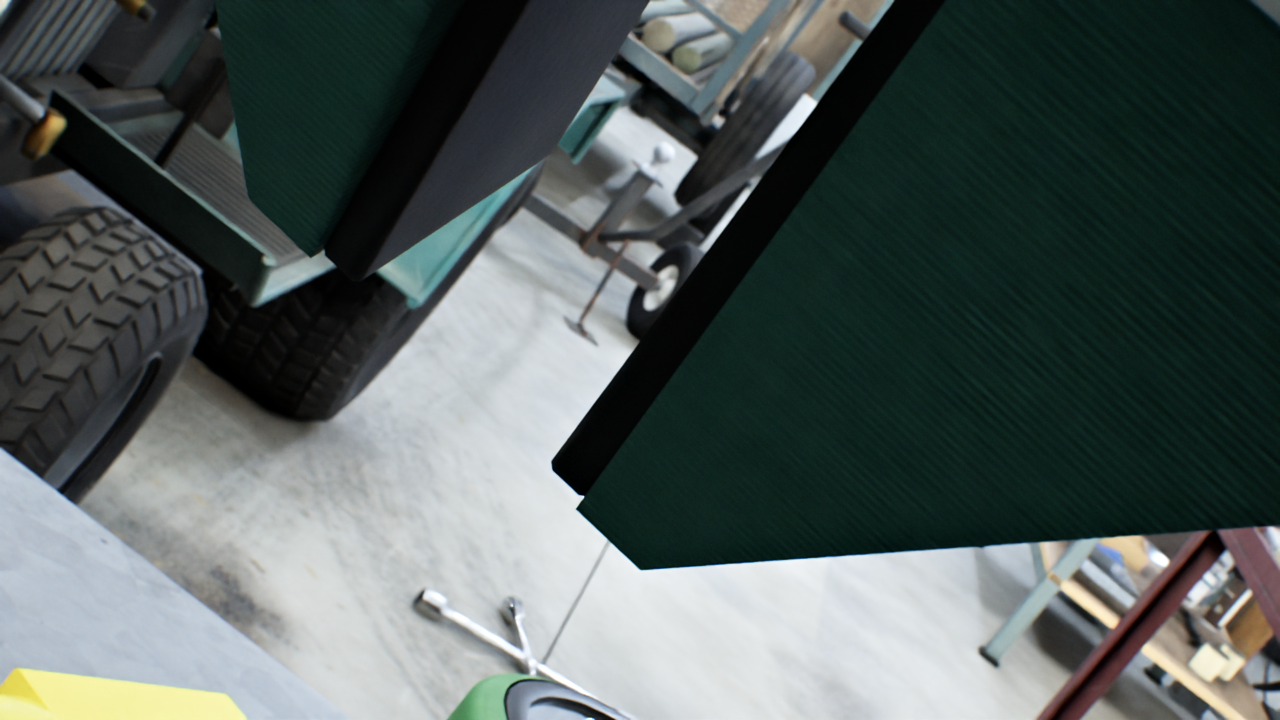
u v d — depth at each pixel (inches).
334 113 3.61
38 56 103.60
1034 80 2.82
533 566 147.68
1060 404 3.06
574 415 186.22
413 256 124.65
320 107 3.62
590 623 145.59
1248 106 2.67
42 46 103.11
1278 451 2.89
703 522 3.59
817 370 3.28
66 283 88.13
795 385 3.32
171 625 14.21
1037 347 3.03
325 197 3.72
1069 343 3.00
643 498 3.64
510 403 176.70
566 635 140.77
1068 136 2.84
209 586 112.92
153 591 14.44
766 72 254.41
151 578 14.58
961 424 3.18
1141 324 2.91
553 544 154.23
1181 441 2.97
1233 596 237.27
